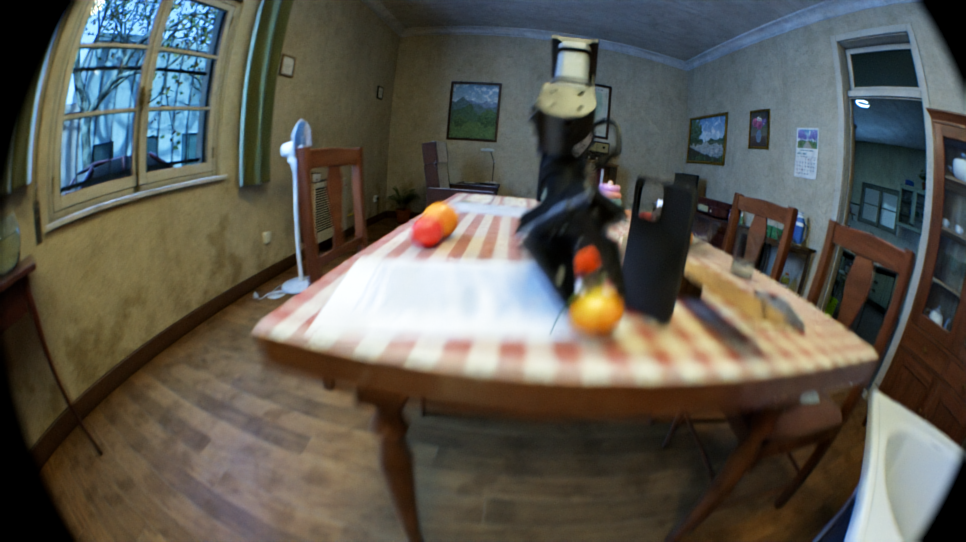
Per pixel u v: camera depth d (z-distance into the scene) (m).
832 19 0.916
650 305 0.372
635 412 0.276
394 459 0.484
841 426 0.485
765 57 2.025
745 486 0.768
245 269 1.898
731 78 2.737
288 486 0.724
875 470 0.198
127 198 0.781
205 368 1.105
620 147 0.324
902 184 1.938
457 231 0.740
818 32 1.160
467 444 1.058
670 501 0.789
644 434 1.116
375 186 4.205
